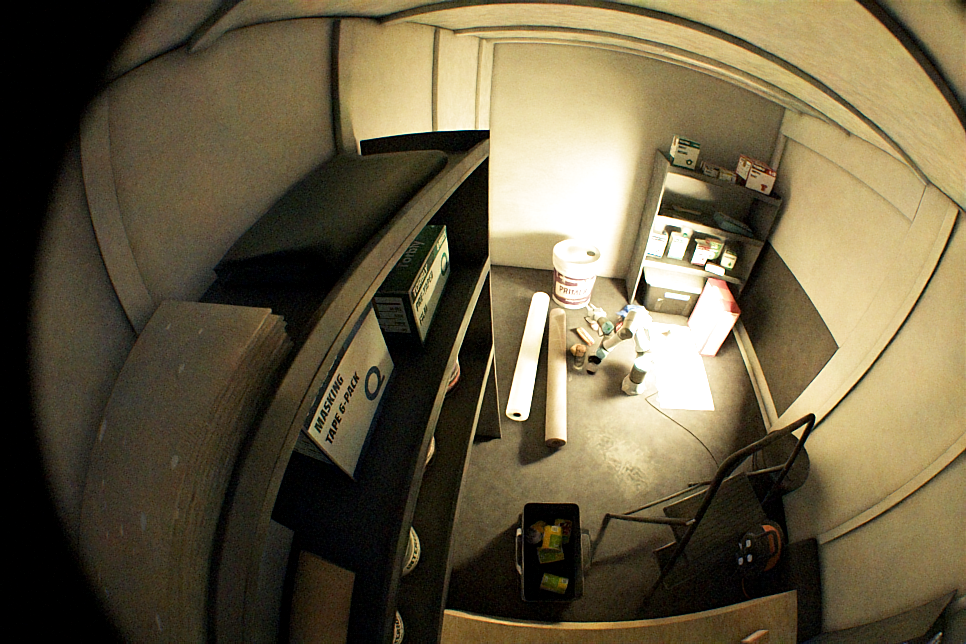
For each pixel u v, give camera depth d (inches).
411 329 24.23
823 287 53.97
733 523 35.93
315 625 8.23
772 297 74.26
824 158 47.37
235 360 5.62
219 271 10.63
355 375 17.57
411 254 24.87
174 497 2.55
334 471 16.67
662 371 77.98
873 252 37.78
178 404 4.15
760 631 27.11
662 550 41.48
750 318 85.15
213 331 6.09
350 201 14.74
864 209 38.40
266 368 6.86
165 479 2.65
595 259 81.78
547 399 66.74
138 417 3.01
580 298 88.01
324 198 15.67
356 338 17.39
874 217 35.98
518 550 43.57
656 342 84.54
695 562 39.88
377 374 20.56
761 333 78.86
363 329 18.14
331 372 14.91
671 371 78.23
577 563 43.78
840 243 47.34
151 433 3.08
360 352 18.02
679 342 85.46
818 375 54.36
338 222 11.96
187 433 3.80
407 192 16.08
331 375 14.92
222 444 4.80
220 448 4.71
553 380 68.76
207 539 3.15
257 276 11.19
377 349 20.30
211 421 4.53
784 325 68.45
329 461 15.25
